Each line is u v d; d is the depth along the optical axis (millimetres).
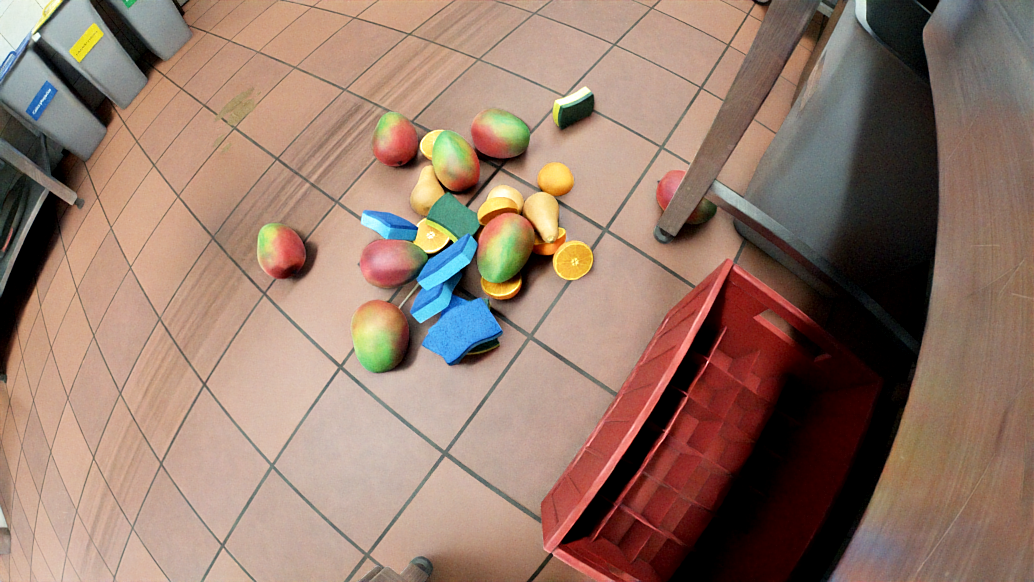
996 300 54
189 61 1072
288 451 669
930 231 382
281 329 740
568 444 658
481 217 682
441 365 707
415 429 676
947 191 92
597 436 600
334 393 699
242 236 809
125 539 595
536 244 707
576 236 766
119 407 700
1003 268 54
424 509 634
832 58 390
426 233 748
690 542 512
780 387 566
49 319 792
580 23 954
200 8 1221
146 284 794
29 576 482
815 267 519
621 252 753
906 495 61
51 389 718
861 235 505
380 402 692
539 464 650
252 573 592
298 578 593
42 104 655
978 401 50
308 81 945
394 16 1007
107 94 929
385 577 440
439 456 661
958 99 90
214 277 784
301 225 806
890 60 266
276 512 633
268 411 692
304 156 862
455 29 966
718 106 853
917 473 61
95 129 955
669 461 628
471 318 646
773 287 718
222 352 731
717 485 563
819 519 367
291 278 771
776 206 609
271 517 630
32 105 612
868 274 554
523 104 868
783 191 569
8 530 526
